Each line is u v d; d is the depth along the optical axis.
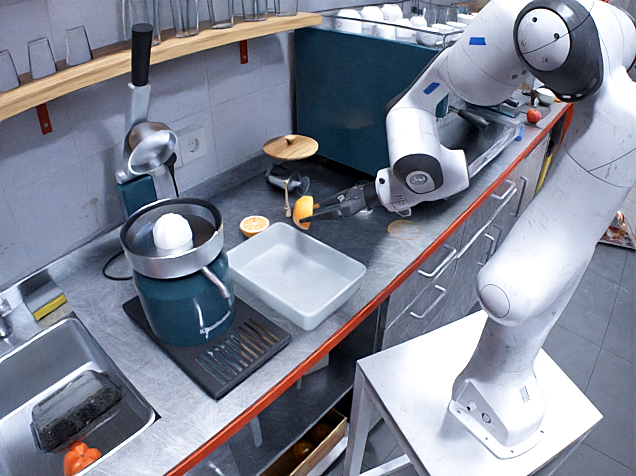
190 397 0.761
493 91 0.553
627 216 2.831
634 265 2.368
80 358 0.978
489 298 0.546
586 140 0.428
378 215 1.232
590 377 1.736
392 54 1.069
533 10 0.382
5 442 0.789
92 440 0.826
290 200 1.300
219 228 0.765
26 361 0.853
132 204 0.805
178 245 0.766
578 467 1.386
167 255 0.750
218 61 1.144
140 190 0.807
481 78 0.542
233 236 1.160
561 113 2.045
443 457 0.693
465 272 1.596
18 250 0.903
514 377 0.675
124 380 0.786
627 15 0.412
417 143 0.738
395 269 1.046
